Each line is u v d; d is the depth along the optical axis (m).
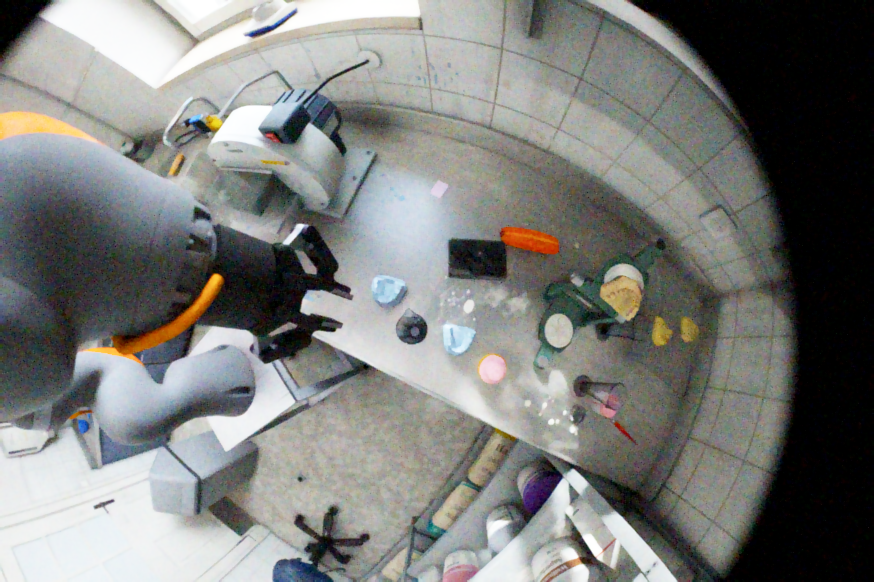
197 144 0.815
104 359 0.350
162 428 0.416
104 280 0.074
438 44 0.239
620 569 0.160
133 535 0.955
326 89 0.483
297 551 1.594
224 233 0.139
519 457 0.758
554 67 0.160
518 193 0.455
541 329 0.430
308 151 0.355
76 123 0.540
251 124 0.307
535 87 0.229
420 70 0.328
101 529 0.811
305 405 1.328
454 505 1.070
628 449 0.340
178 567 0.956
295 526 1.618
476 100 0.347
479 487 1.134
